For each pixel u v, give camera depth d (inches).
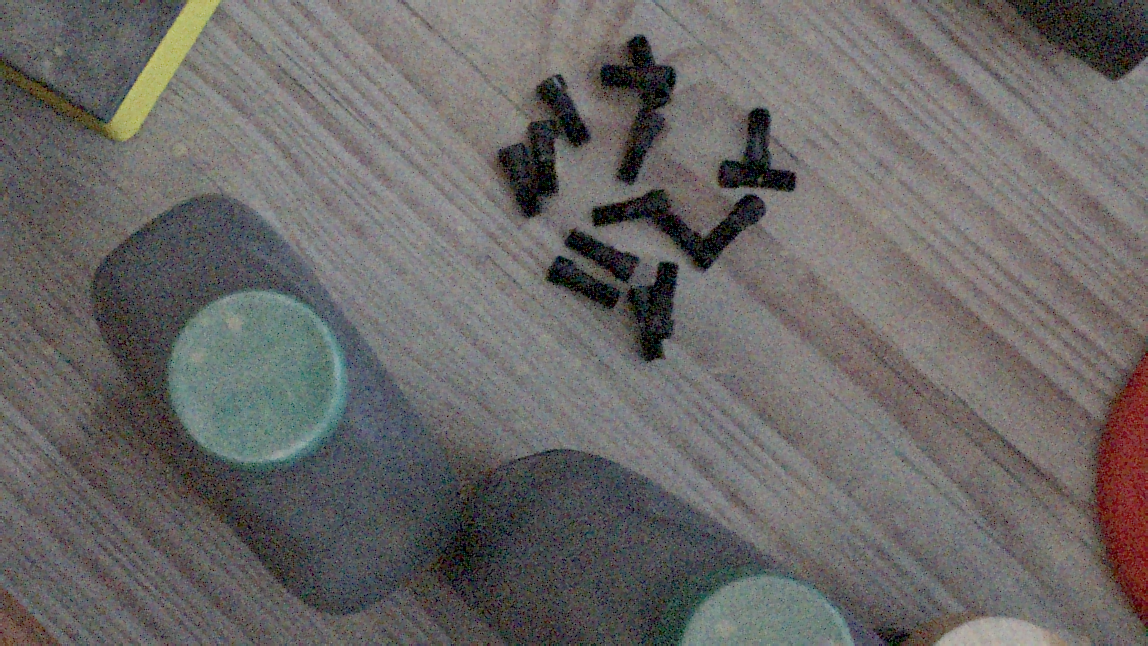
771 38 22.41
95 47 20.27
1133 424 21.29
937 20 22.45
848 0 22.48
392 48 22.35
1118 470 21.28
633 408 21.80
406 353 21.86
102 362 21.82
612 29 22.41
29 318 21.89
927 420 21.81
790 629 12.69
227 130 22.20
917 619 21.50
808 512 21.65
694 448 21.74
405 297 21.95
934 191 22.17
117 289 15.35
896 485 21.70
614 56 22.36
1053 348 21.93
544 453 17.70
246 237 15.29
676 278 22.01
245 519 15.13
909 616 21.50
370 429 14.42
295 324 12.94
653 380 21.85
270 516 14.46
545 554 14.98
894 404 21.83
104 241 22.01
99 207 22.07
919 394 21.85
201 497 21.62
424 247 22.03
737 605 12.71
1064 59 22.40
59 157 22.14
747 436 21.77
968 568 21.58
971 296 22.01
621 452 21.73
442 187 22.13
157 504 21.61
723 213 22.12
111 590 21.47
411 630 21.44
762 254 22.05
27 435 21.70
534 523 15.23
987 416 21.82
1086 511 21.68
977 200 22.16
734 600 12.71
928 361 21.90
